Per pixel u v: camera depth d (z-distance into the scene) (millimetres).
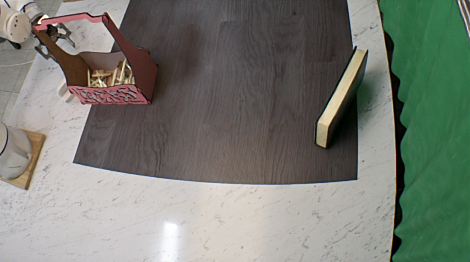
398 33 758
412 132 594
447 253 257
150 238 752
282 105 917
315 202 697
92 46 1324
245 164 833
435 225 360
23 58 2568
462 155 317
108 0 1487
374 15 1003
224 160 860
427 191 437
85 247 764
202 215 766
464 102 347
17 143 993
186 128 964
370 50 929
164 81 1105
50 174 972
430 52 520
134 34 1294
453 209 299
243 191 782
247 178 804
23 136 1039
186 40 1195
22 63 2530
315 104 883
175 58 1156
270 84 976
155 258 706
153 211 809
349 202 663
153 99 1070
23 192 941
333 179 721
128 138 996
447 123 417
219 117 956
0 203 923
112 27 924
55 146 1046
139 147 963
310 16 1091
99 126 1056
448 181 355
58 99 1189
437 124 469
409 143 615
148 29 1289
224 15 1217
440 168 383
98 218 827
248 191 778
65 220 841
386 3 886
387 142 727
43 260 745
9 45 2752
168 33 1243
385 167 685
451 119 398
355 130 787
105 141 1010
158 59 1176
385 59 889
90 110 1112
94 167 953
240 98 977
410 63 675
